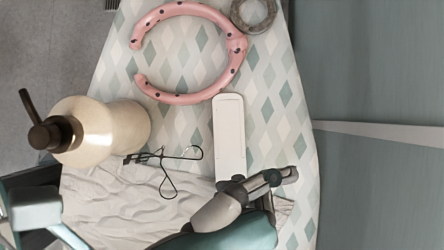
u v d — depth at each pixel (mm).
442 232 263
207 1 340
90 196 349
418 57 327
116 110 273
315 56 747
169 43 343
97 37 1254
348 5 542
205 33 341
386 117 400
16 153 1287
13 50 1274
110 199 347
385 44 407
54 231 131
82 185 350
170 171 346
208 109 344
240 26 329
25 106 177
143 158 315
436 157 288
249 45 339
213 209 191
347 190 515
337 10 600
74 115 212
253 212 198
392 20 386
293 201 339
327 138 635
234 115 328
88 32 1256
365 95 468
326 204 612
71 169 351
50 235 829
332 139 605
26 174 780
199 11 319
